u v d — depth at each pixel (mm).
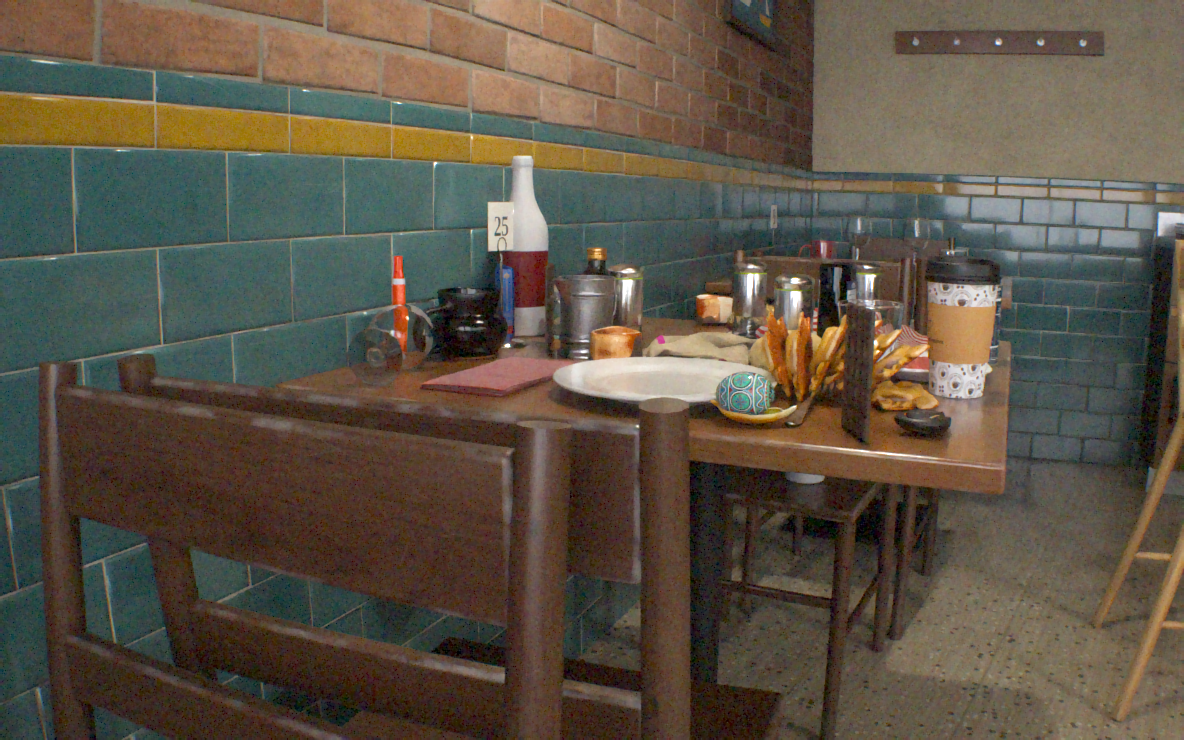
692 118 2360
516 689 421
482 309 1243
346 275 1188
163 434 511
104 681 549
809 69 3575
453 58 1375
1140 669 1595
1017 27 3303
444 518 438
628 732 521
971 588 2287
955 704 1724
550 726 424
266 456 479
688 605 492
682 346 1222
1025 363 3468
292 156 1078
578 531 494
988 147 3416
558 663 425
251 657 611
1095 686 1752
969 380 1012
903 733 1631
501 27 1491
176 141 913
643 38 2032
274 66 1033
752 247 2947
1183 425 1819
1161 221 3172
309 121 1097
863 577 2382
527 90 1579
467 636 1521
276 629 599
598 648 1997
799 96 3439
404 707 572
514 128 1549
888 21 3500
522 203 1447
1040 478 3235
